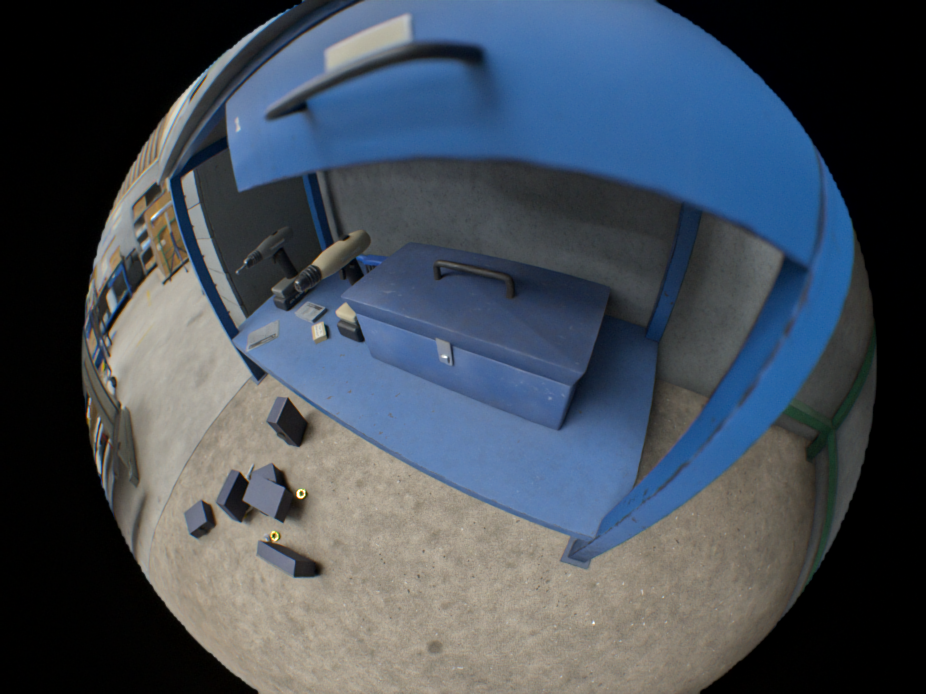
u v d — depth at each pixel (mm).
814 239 55
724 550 460
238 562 477
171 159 217
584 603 462
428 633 433
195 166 396
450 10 61
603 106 81
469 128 112
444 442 528
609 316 733
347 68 71
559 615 451
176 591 272
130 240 1897
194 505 522
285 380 636
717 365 696
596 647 379
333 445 744
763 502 508
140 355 1098
